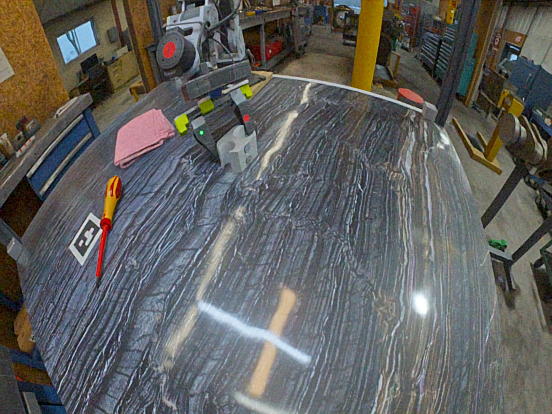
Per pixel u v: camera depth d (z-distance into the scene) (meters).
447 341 0.165
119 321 0.197
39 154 0.532
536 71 1.403
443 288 0.206
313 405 0.153
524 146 0.426
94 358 0.160
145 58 1.631
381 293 0.216
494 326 0.152
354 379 0.164
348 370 0.171
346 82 2.779
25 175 0.482
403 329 0.187
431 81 3.456
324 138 0.401
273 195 0.314
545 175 0.407
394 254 0.245
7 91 0.431
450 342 0.163
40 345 0.141
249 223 0.285
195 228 0.283
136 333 0.191
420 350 0.168
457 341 0.161
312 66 3.255
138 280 0.233
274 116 0.461
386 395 0.148
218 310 0.215
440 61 3.139
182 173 0.356
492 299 0.176
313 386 0.165
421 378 0.149
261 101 0.515
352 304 0.212
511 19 2.032
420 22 6.683
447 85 0.382
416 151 0.380
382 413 0.137
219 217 0.293
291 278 0.236
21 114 0.580
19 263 0.221
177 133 0.446
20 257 0.231
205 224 0.286
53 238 0.271
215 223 0.287
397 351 0.174
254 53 2.835
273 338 0.196
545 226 0.528
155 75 1.797
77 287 0.216
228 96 0.348
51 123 0.637
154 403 0.146
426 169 0.345
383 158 0.363
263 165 0.356
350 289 0.223
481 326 0.160
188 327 0.202
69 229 0.285
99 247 0.263
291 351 0.188
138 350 0.179
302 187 0.322
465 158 1.716
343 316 0.205
